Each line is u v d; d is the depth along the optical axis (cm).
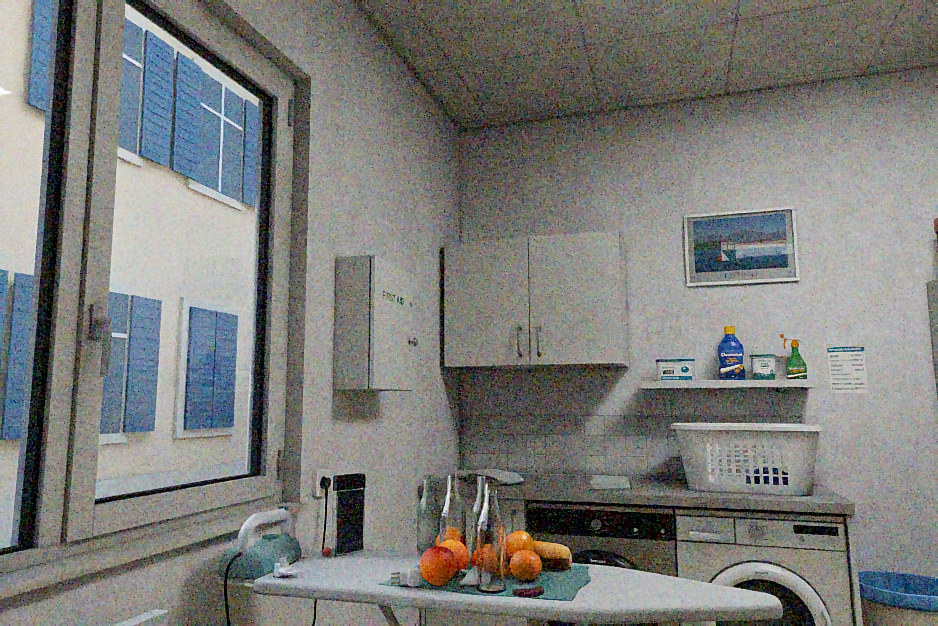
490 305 330.0
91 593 136.4
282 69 221.8
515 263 328.8
